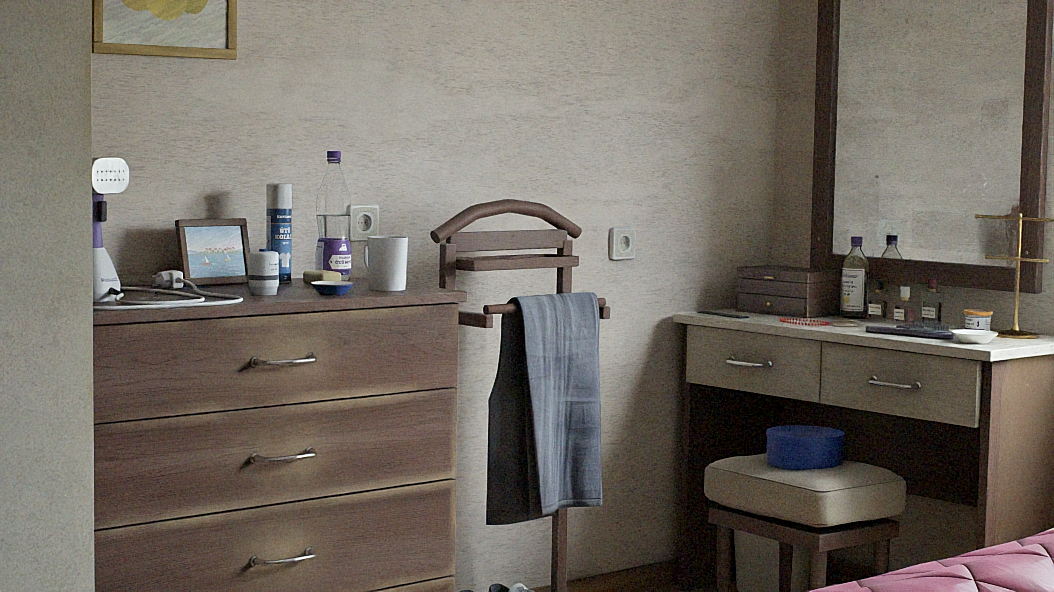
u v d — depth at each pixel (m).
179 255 3.690
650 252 4.733
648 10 4.658
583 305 4.091
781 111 5.003
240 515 3.396
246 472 3.397
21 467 2.905
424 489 3.689
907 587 2.141
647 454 4.787
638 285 4.713
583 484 4.101
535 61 4.413
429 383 3.675
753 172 4.978
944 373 4.114
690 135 4.799
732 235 4.941
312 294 3.575
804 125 4.942
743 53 4.913
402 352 3.622
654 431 4.798
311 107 3.986
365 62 4.074
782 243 5.023
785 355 4.477
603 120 4.582
